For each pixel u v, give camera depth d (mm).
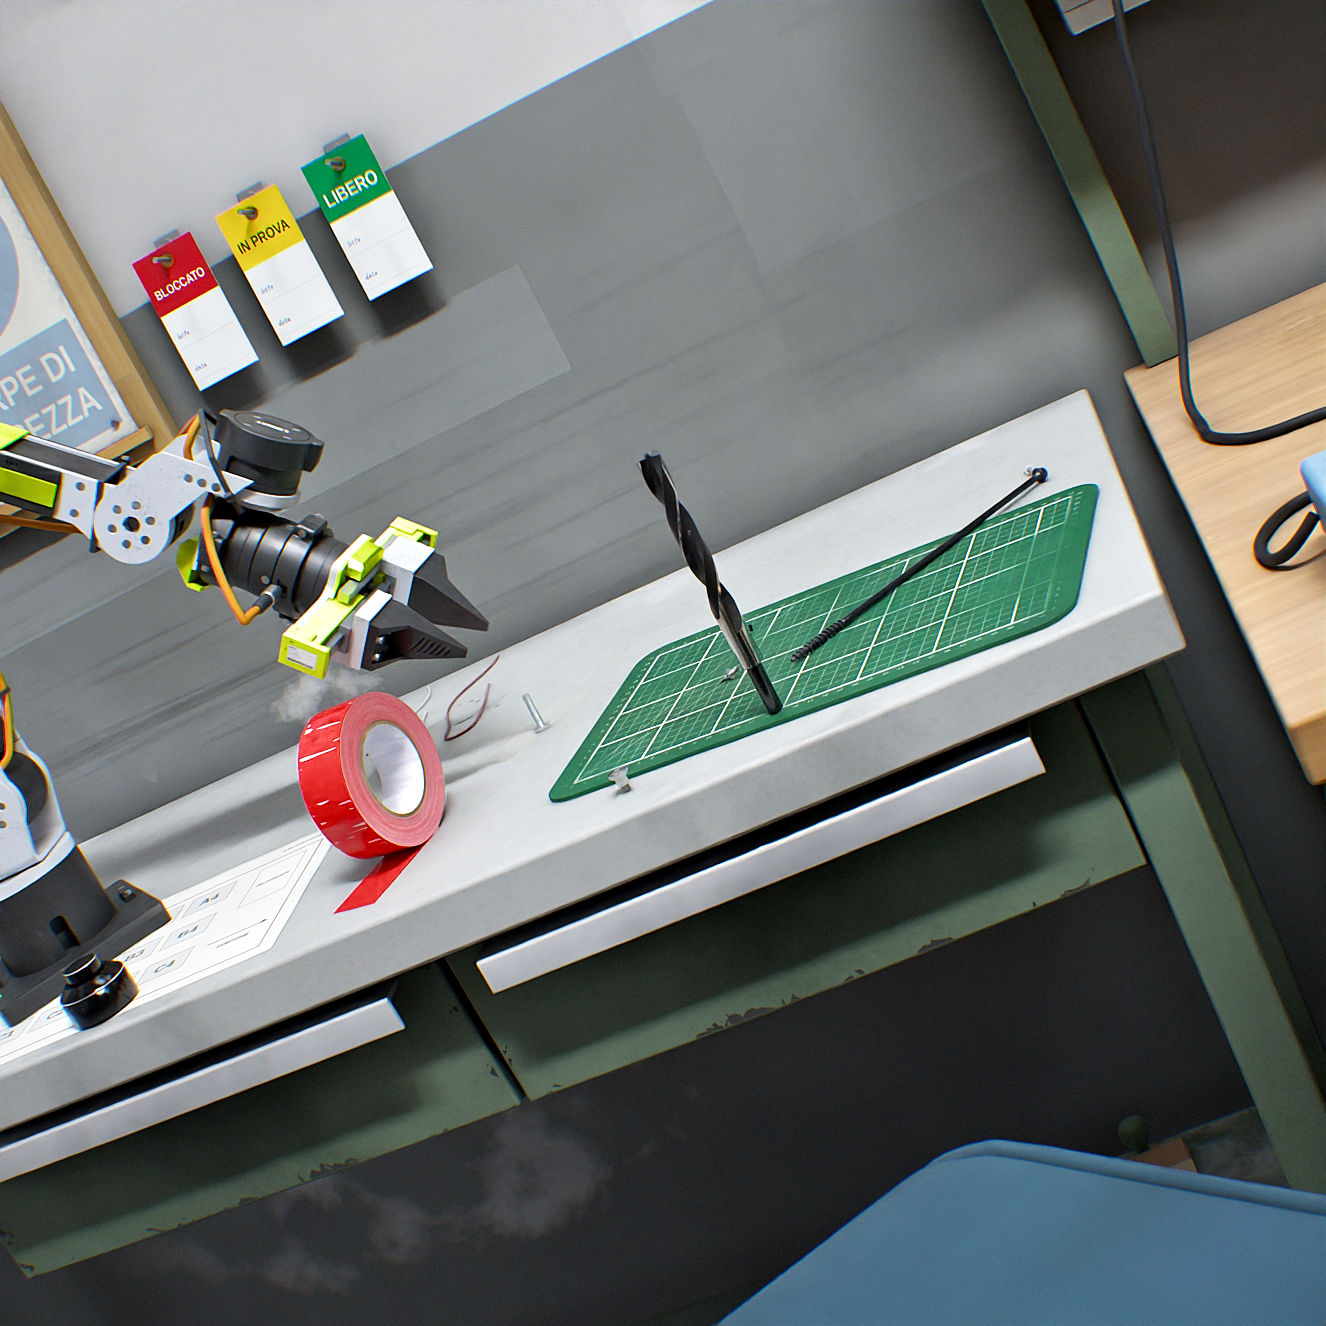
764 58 1486
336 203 1541
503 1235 1904
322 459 1643
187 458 1302
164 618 1711
